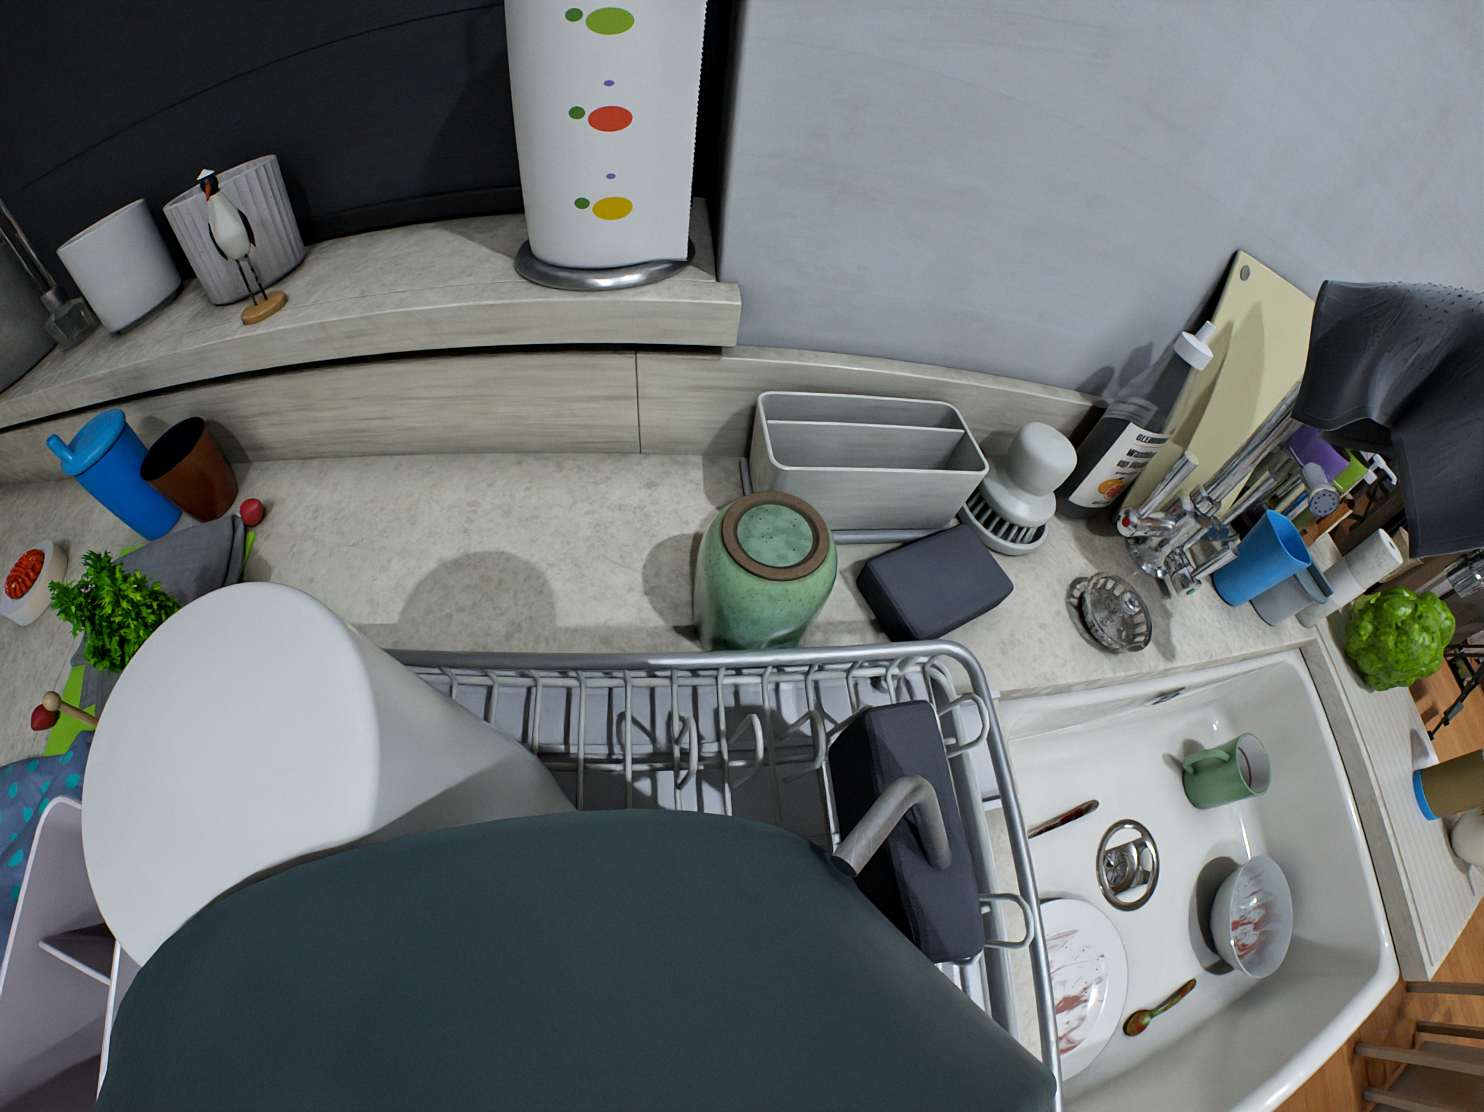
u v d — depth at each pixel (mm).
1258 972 265
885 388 365
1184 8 121
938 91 202
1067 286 300
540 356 331
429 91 276
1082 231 262
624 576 348
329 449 382
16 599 225
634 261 295
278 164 267
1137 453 342
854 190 258
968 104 206
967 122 215
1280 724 399
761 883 88
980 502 391
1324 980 208
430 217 364
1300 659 386
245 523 327
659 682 270
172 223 215
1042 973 160
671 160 245
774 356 348
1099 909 364
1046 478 336
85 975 67
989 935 219
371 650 107
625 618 330
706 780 270
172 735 73
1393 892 193
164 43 152
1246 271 246
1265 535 327
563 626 322
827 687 309
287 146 276
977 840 249
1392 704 311
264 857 65
